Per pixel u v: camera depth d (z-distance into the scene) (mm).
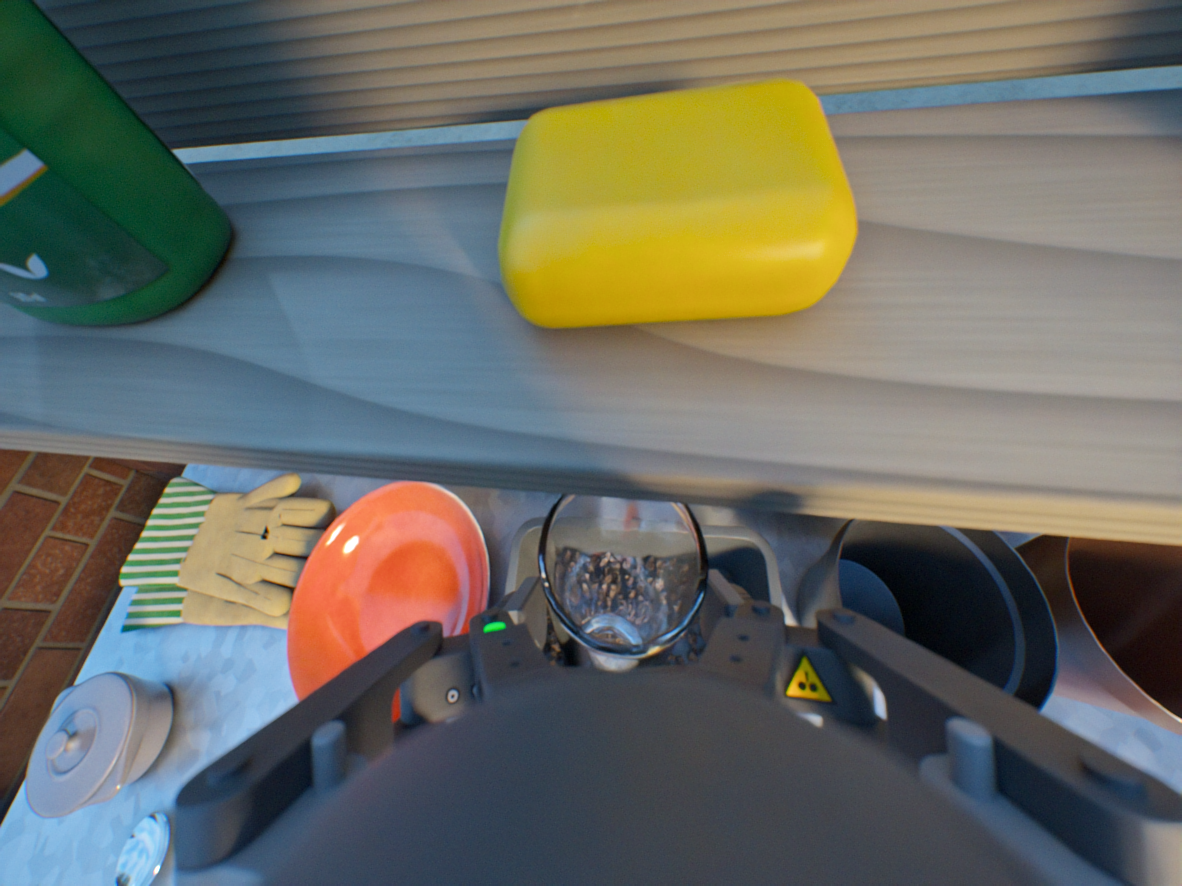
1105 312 85
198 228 123
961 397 82
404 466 99
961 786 57
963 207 102
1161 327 82
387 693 83
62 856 369
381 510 427
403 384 103
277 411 105
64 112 94
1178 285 86
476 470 95
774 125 82
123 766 349
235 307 124
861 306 94
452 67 132
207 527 451
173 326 124
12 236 97
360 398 103
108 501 847
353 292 119
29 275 107
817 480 80
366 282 120
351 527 418
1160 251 89
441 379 102
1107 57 111
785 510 92
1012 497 74
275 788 59
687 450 85
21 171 91
